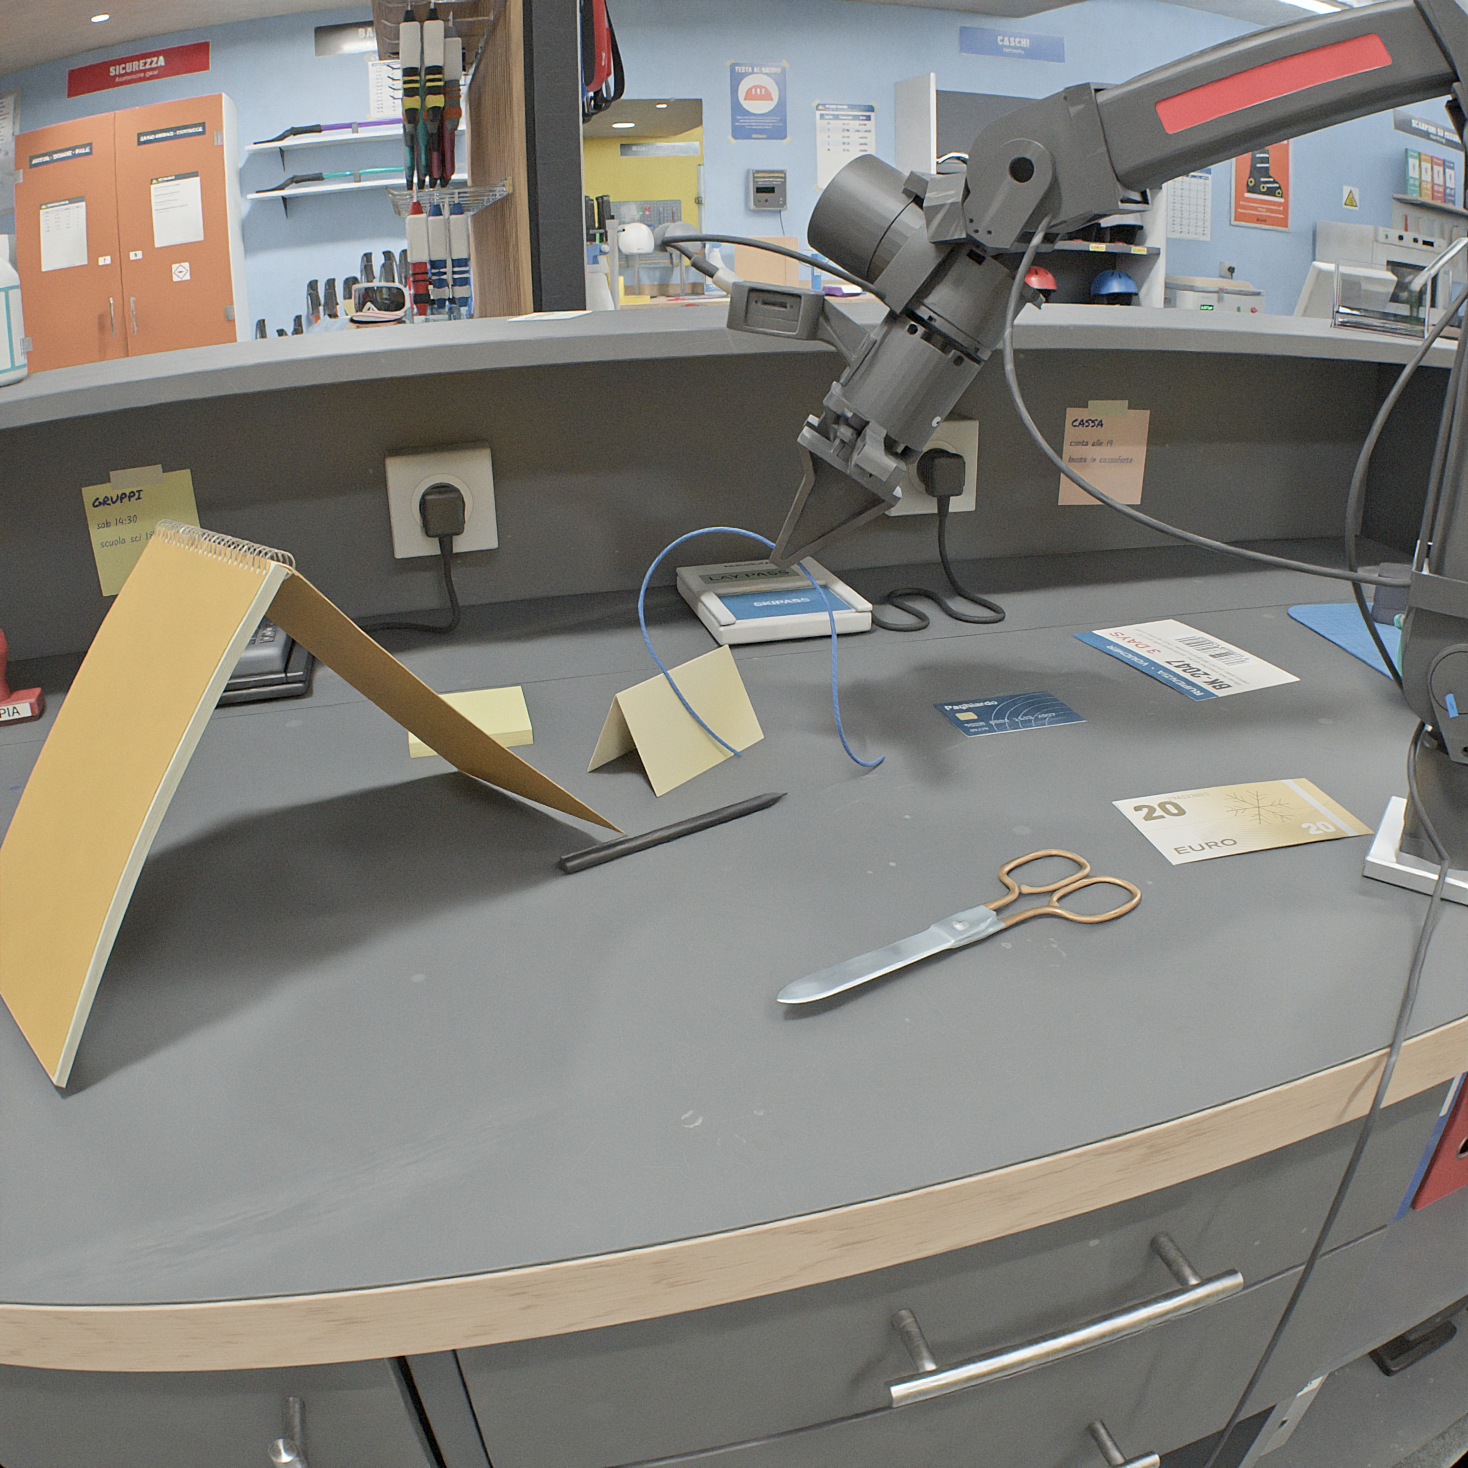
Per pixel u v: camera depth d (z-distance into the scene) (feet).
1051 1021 1.528
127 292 14.105
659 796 2.172
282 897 1.849
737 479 3.337
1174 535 1.657
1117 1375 1.763
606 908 1.820
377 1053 1.488
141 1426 1.279
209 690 1.403
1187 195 18.862
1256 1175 1.618
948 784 2.193
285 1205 1.225
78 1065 1.429
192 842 2.019
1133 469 3.646
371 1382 1.326
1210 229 19.230
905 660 2.806
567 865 1.905
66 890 1.466
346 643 1.686
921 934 1.689
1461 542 1.586
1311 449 3.797
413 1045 1.505
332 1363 1.296
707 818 2.046
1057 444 3.546
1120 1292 1.645
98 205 13.511
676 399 3.203
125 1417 1.266
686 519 3.346
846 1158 1.308
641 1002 1.595
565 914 1.805
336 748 2.393
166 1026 1.523
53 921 1.466
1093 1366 1.724
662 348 2.500
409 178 8.860
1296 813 2.032
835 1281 1.446
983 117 17.495
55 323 13.960
